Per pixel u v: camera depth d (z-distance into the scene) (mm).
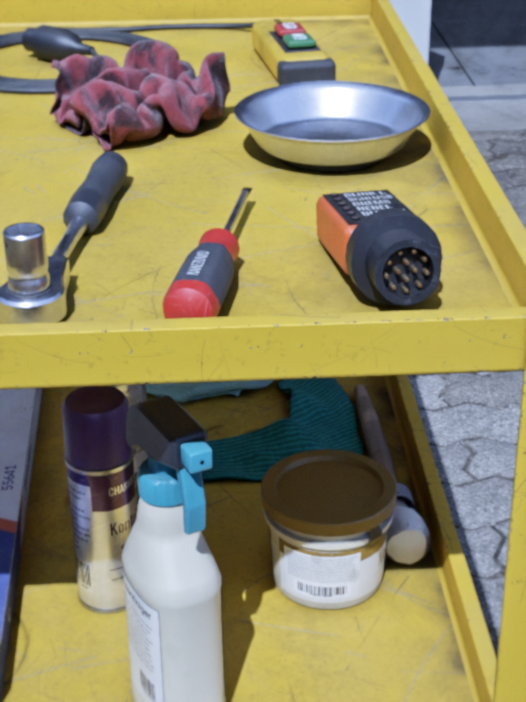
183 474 790
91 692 941
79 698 936
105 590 1008
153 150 1023
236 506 1145
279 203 920
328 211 815
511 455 2047
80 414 939
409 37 1197
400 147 973
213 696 885
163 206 917
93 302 780
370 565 1010
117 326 683
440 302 775
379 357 695
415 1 3361
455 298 779
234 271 818
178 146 1030
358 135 1017
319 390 1314
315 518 976
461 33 4350
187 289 725
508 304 771
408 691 938
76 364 688
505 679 800
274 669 960
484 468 2014
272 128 1031
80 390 969
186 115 1050
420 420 1211
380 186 947
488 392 2224
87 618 1014
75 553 1012
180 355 688
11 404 1248
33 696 938
